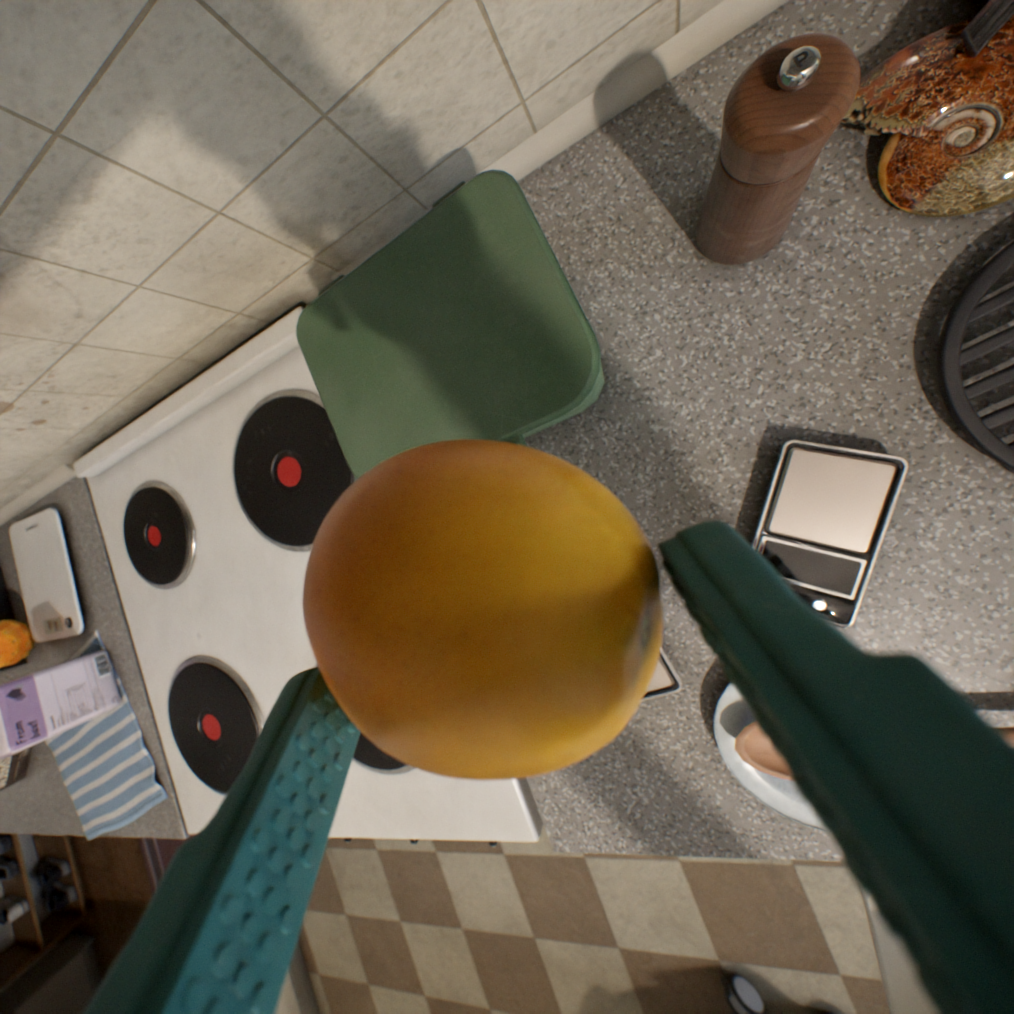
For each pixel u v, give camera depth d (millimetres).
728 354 355
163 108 267
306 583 87
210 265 411
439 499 73
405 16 264
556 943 1396
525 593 64
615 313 389
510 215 262
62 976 2475
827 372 330
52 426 608
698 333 363
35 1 205
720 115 348
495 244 267
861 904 1060
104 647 771
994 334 292
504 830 462
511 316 265
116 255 362
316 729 90
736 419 356
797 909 1116
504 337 267
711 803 379
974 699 306
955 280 298
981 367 295
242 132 298
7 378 470
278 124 302
